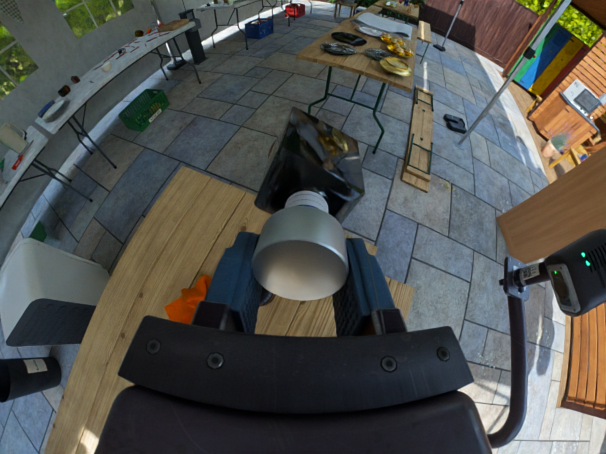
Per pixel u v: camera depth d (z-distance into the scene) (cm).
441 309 116.3
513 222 126.7
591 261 7.9
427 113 194.7
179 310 46.9
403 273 126.8
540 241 100.6
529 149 197.8
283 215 8.4
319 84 208.9
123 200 143.8
